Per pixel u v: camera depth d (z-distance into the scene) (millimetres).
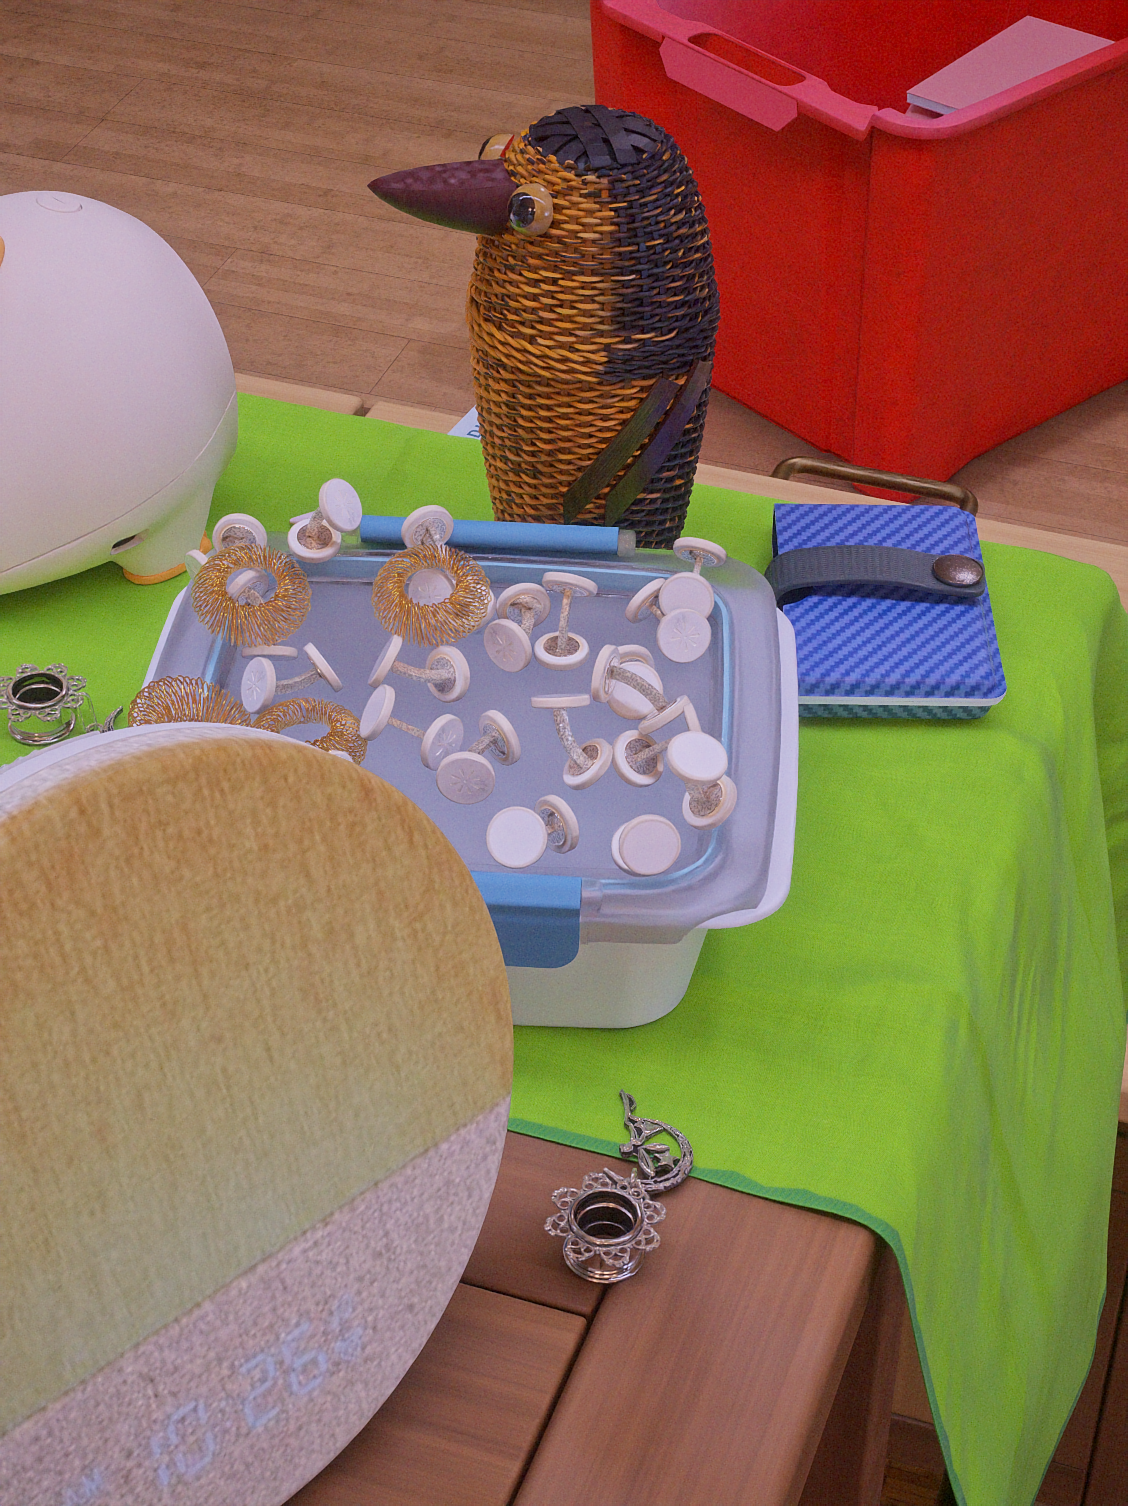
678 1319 647
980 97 2325
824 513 870
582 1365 637
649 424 803
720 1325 646
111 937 530
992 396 2242
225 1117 560
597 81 2257
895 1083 703
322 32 2899
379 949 577
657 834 675
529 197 768
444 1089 600
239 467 922
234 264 2519
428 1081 596
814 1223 670
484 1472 614
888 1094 700
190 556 761
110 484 828
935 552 854
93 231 831
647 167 775
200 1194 561
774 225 2196
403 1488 610
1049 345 2259
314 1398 597
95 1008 532
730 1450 619
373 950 576
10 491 824
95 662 840
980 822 780
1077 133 2122
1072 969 826
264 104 2769
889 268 2084
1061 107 2089
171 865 535
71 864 519
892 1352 1069
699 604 763
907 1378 1319
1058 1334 812
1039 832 797
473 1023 601
